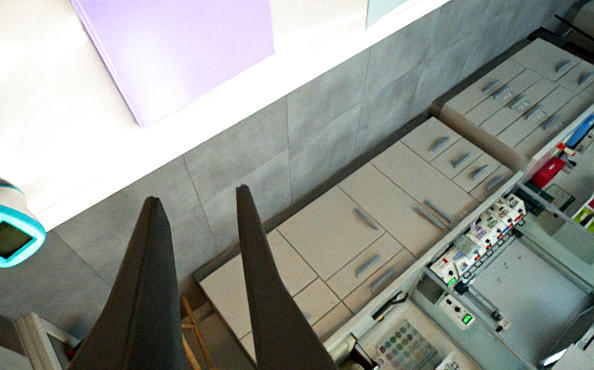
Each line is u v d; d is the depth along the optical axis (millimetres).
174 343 97
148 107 398
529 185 3315
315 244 2662
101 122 386
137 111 392
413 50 2622
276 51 477
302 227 2738
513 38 3655
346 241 2669
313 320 2377
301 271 2555
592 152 3748
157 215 94
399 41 2442
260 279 79
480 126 3139
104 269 2020
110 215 1808
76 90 350
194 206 2170
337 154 2871
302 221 2764
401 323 2885
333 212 2800
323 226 2738
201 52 397
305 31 488
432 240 2657
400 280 2460
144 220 91
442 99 3411
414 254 2603
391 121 3103
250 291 78
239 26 406
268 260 82
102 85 363
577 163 3679
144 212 92
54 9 300
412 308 2958
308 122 2365
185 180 1987
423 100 3241
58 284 1874
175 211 2091
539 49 3657
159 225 95
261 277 79
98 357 70
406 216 2767
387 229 2712
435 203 2821
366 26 557
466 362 2738
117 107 387
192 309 2956
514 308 2927
